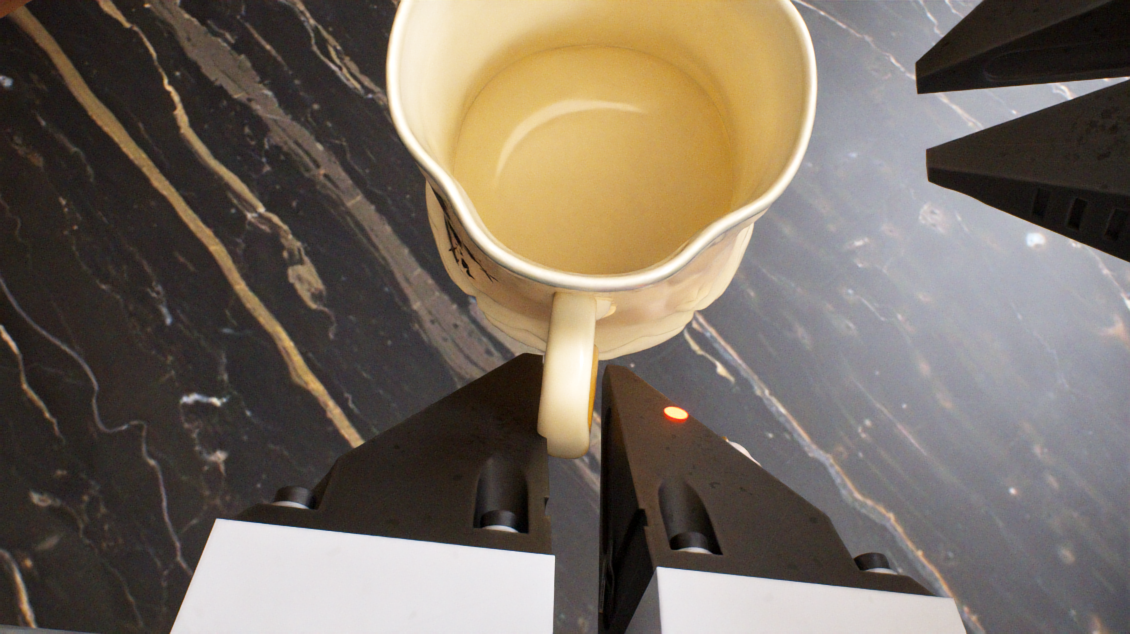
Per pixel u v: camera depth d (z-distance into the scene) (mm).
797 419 491
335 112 544
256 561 92
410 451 120
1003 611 461
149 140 533
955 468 485
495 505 116
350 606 91
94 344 490
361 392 487
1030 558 470
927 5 588
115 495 464
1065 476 486
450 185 123
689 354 501
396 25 125
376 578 94
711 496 123
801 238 528
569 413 127
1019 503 480
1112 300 522
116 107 540
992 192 141
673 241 209
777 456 484
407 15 127
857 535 471
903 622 103
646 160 212
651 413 146
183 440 474
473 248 147
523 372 153
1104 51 145
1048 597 464
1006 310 517
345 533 97
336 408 483
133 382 484
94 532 457
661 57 191
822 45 574
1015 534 474
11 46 552
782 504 125
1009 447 490
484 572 97
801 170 543
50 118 536
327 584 92
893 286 520
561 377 126
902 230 532
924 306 516
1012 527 475
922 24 583
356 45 561
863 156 548
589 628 451
